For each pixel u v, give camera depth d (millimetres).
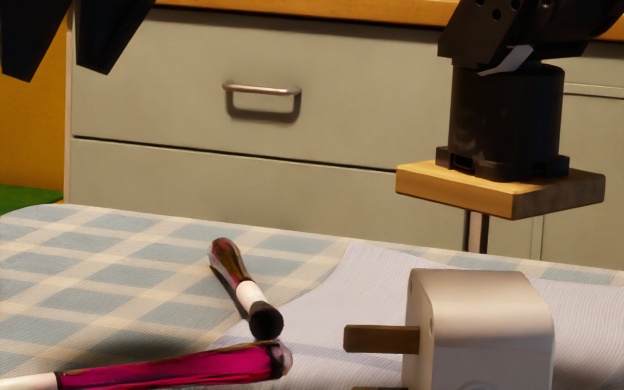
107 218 813
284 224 2065
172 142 2093
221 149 2074
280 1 1992
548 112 871
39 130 2825
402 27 1972
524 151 869
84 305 659
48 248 748
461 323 465
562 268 756
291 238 789
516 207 846
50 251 742
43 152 2831
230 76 2052
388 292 698
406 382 512
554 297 703
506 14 838
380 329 488
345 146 2021
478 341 464
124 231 787
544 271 749
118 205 2134
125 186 2126
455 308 468
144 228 795
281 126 2043
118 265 724
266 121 2048
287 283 707
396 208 2014
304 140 2036
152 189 2114
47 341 609
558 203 873
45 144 2826
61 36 2780
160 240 773
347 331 488
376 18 1957
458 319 466
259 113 2049
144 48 2082
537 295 483
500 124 865
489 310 469
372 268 736
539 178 882
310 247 773
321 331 634
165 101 2086
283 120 2040
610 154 1919
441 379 466
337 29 1997
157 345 611
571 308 687
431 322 471
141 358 595
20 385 524
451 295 478
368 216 2028
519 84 861
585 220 1942
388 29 1977
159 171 2106
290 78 2027
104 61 495
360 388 507
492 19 845
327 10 1975
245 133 2059
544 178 880
